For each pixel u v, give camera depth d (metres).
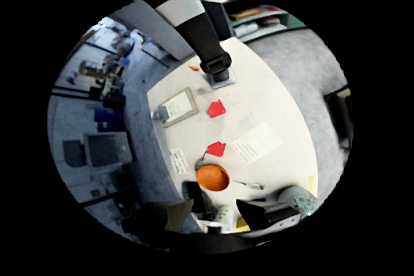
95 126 2.596
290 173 0.197
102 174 2.090
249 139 0.267
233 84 0.297
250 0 0.412
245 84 0.279
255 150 0.256
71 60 1.479
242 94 0.283
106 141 1.781
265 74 0.248
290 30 0.649
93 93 2.352
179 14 0.060
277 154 0.225
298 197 0.116
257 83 0.261
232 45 0.297
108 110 2.302
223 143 0.305
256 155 0.253
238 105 0.288
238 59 0.288
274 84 0.236
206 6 0.571
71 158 0.903
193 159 0.354
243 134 0.277
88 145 1.337
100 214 1.030
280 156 0.220
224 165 0.298
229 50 0.303
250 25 0.746
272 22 0.631
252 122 0.267
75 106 1.954
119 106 2.696
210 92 0.335
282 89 0.225
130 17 0.468
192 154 0.357
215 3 0.409
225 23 0.690
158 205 0.058
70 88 1.708
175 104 0.390
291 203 0.114
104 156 1.561
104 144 1.705
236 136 0.287
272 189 0.214
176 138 0.397
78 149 1.142
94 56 2.770
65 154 0.800
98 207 1.183
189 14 0.063
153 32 0.847
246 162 0.265
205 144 0.334
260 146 0.250
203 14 0.066
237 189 0.268
